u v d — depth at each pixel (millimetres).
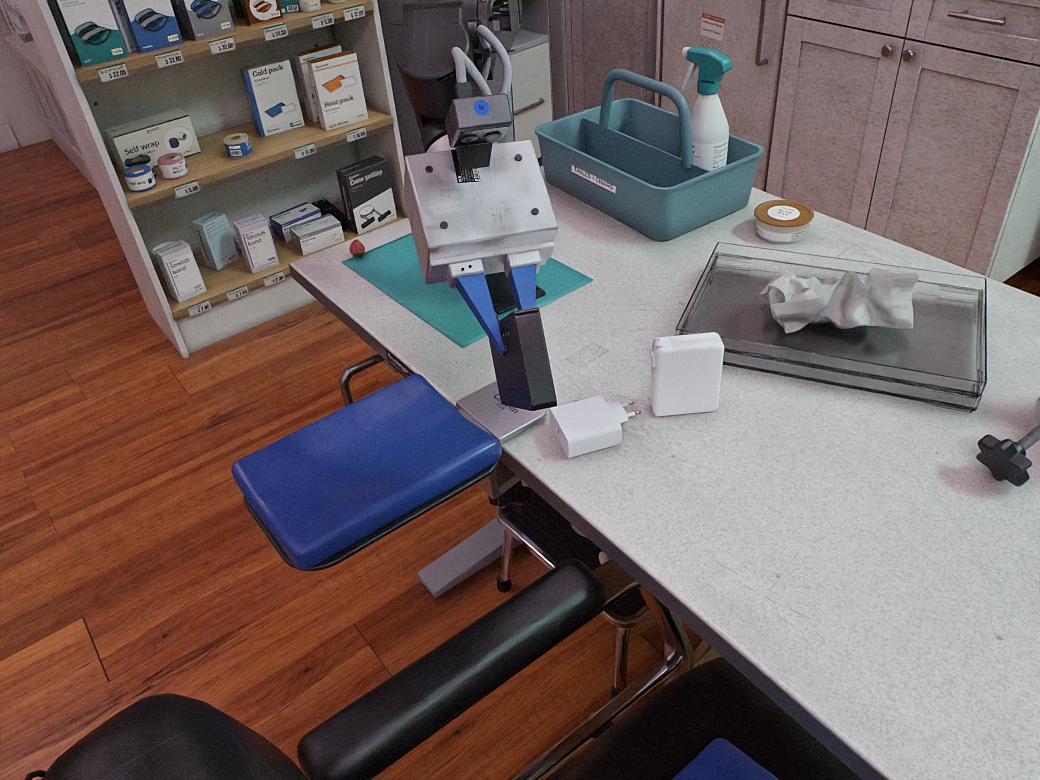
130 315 2611
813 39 2249
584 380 1000
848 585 740
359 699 740
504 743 1415
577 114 1435
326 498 815
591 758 871
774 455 876
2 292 2786
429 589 1656
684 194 1208
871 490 827
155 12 1958
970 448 864
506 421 933
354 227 2587
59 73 1975
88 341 2509
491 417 940
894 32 2062
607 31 3034
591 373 1009
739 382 976
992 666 669
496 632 783
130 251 2324
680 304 1116
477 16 694
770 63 2404
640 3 2839
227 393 2254
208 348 2433
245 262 2500
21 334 2567
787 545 780
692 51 1217
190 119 2380
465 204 641
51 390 2321
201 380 2310
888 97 2148
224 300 2409
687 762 849
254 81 2286
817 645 695
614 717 1034
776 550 776
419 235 656
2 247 3055
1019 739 620
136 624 1666
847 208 2402
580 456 895
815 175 2442
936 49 1998
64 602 1723
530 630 786
